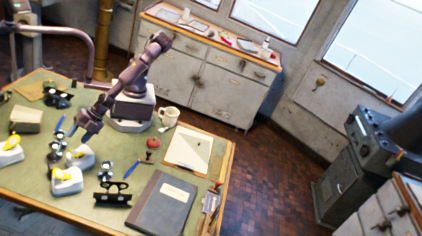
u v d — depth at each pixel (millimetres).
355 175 2236
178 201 1140
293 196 2658
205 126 3084
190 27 2797
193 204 1179
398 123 2088
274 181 2739
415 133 1988
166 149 1385
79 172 1056
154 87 3062
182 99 3081
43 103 1361
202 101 3048
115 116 1364
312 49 2925
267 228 2266
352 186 2239
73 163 1090
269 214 2388
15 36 3270
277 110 3378
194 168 1338
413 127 2001
